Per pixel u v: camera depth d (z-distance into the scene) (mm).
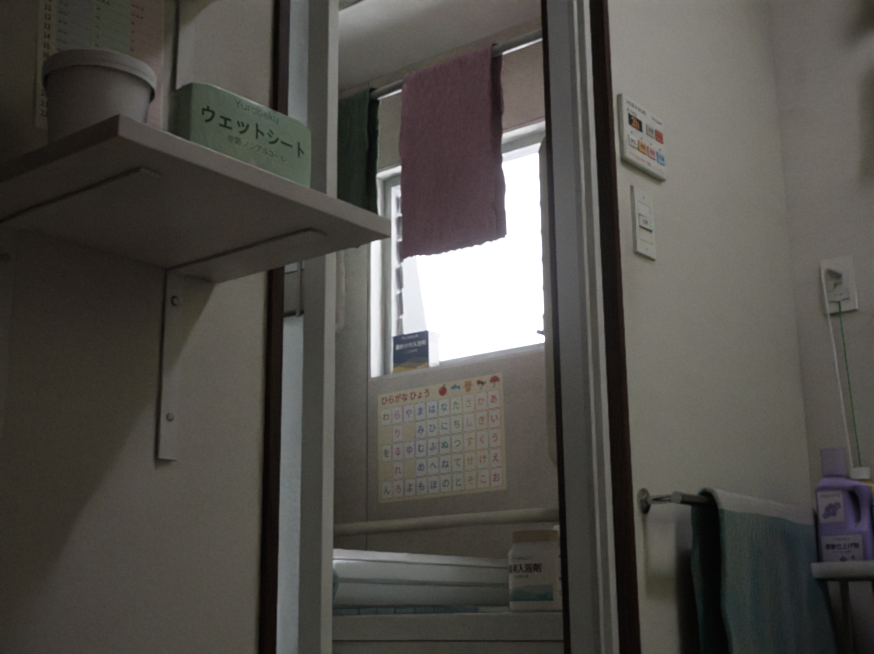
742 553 1941
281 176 1085
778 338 2462
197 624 1156
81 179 954
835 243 2535
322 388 1423
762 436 2315
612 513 1853
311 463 1409
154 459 1147
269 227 1073
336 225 1070
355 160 2893
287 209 1027
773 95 2672
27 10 1114
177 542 1153
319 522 1385
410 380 3204
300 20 1582
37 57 1113
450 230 2667
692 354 2127
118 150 897
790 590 2084
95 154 904
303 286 1474
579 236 1955
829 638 2141
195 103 1028
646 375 1975
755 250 2440
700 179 2278
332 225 1070
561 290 1971
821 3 2660
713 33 2449
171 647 1127
